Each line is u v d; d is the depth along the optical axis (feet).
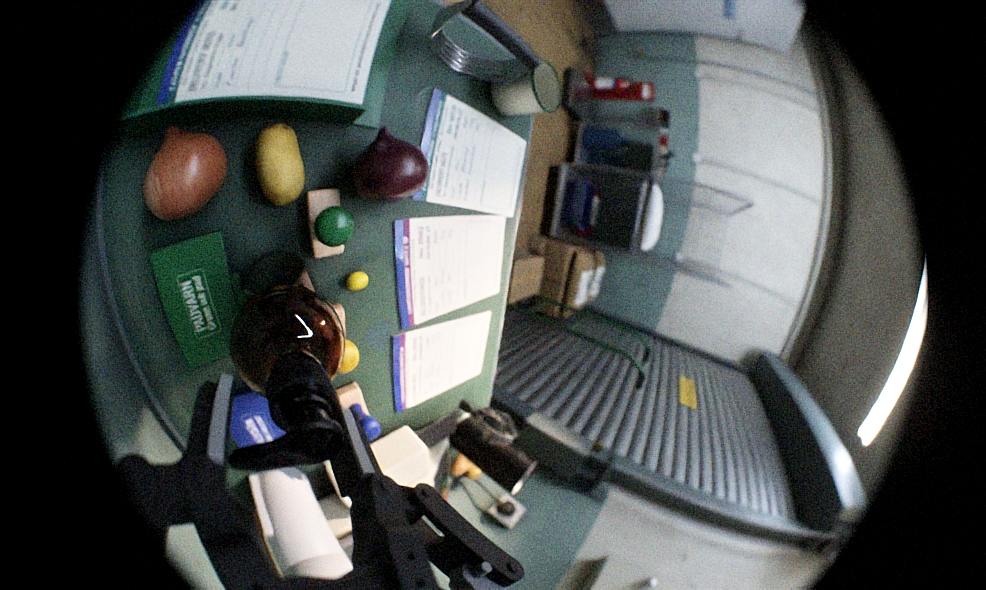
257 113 0.279
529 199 5.539
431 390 1.292
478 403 1.812
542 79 0.877
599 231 7.512
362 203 0.694
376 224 0.766
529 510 1.873
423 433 1.162
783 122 2.432
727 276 5.057
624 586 0.856
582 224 6.351
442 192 0.934
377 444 0.976
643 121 5.542
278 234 0.499
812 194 2.492
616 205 6.933
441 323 1.206
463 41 0.656
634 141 5.818
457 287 1.205
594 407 3.396
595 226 7.369
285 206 0.489
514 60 0.723
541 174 5.582
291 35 0.221
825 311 2.601
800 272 3.310
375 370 0.951
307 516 0.470
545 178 5.784
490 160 1.073
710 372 4.457
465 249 1.161
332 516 0.683
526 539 1.549
